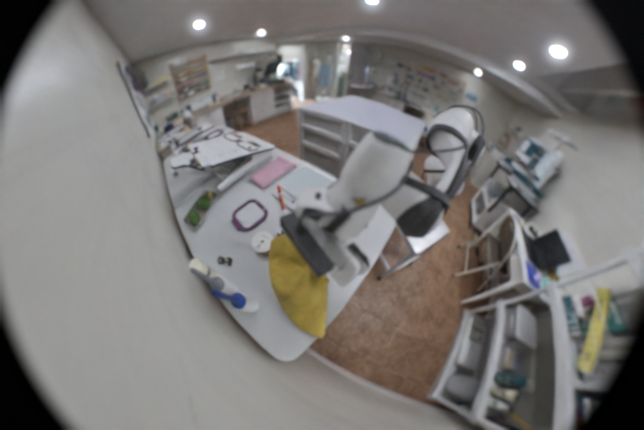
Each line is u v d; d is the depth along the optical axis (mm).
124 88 330
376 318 977
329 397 266
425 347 754
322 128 1243
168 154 1069
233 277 466
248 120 2955
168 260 317
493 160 1652
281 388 211
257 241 539
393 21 866
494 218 1166
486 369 275
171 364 79
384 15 777
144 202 338
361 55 2427
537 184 633
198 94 1887
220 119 2198
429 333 832
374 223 643
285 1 627
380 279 1134
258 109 2740
